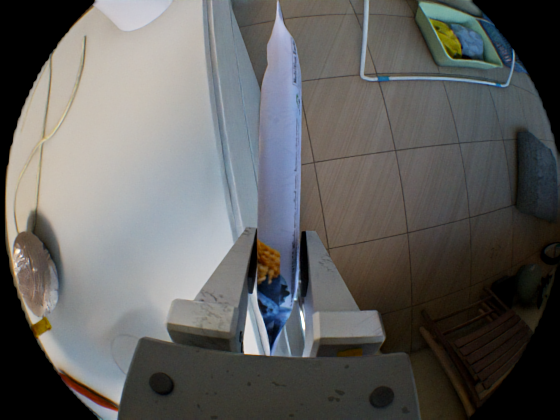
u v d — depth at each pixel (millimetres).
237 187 230
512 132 976
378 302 1055
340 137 1018
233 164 228
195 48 195
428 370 885
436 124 998
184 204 203
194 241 205
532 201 869
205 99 198
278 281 108
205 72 196
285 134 105
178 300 74
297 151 111
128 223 206
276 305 109
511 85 952
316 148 1024
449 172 1009
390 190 1024
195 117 199
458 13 817
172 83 198
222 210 203
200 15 192
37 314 161
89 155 204
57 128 202
